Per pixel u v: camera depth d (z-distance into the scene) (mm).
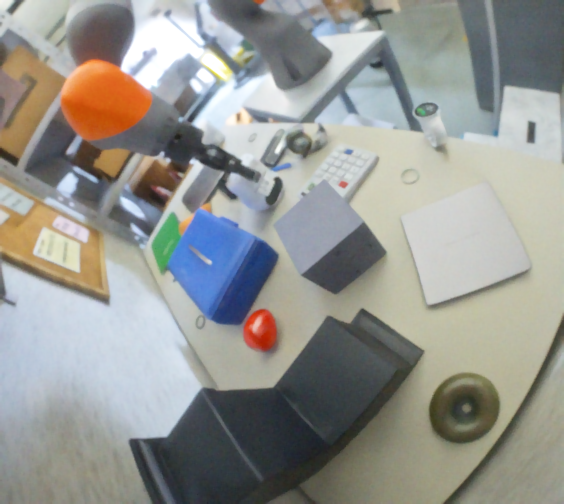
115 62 340
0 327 197
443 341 265
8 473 75
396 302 322
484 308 250
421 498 186
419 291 309
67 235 567
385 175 414
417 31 1656
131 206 1706
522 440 147
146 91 327
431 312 289
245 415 173
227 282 413
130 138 335
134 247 936
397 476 216
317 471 259
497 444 199
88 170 1400
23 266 326
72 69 555
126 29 298
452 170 342
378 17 2134
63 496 99
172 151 390
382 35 632
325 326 243
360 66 666
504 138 512
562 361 163
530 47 584
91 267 526
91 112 273
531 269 228
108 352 340
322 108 687
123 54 341
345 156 464
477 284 255
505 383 200
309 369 233
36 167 788
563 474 60
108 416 229
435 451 209
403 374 236
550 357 201
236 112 2933
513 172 279
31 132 575
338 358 222
